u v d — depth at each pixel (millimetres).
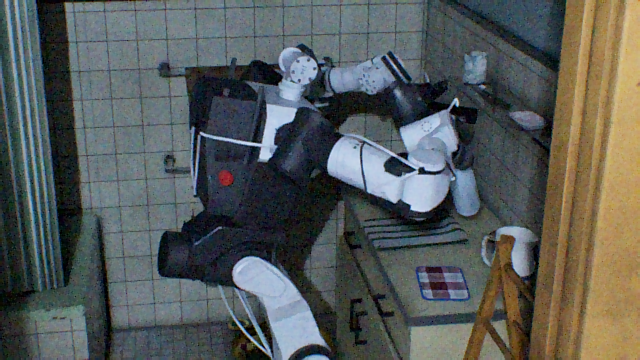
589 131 932
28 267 2790
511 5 2608
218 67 3294
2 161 2650
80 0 3209
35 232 2734
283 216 2143
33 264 2778
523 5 2521
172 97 3390
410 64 3491
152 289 3659
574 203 976
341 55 3435
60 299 2864
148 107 3389
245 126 2038
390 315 2406
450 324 2249
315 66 2085
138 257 3599
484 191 2895
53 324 2836
